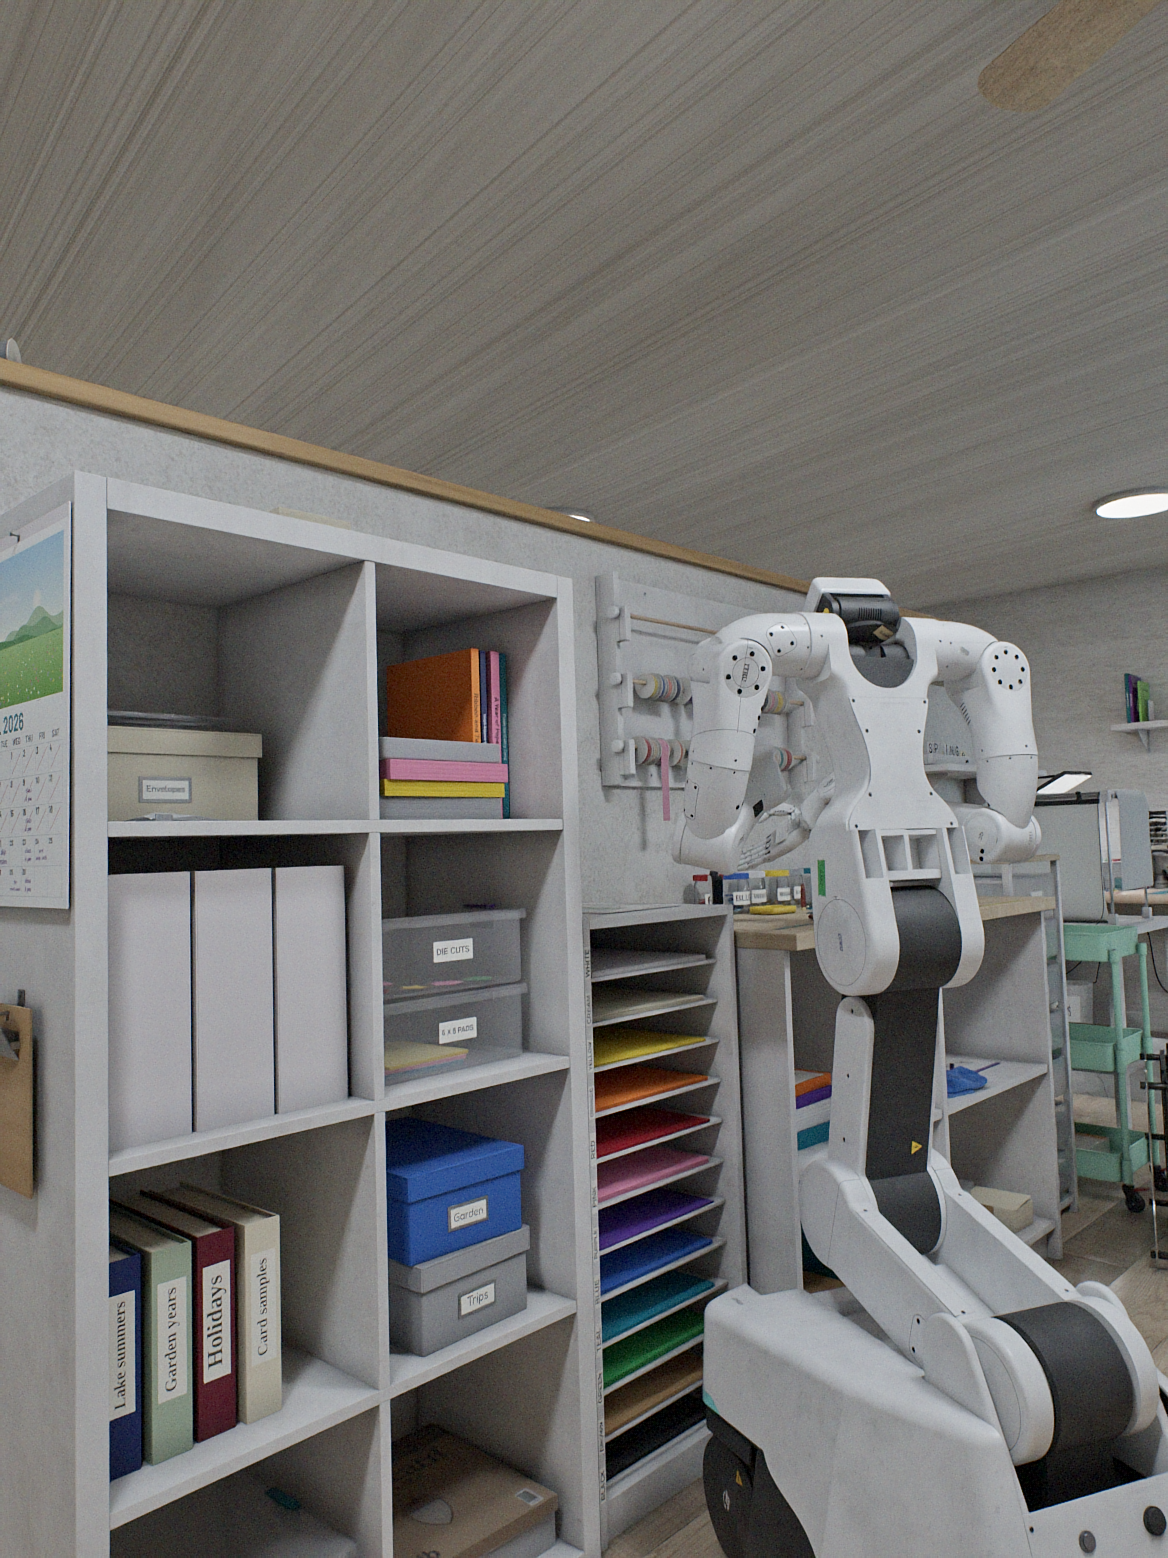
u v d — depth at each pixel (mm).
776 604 2903
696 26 1890
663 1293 1943
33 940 1241
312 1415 1347
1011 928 2893
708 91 2055
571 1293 1670
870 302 2887
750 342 3098
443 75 1991
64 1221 1166
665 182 2334
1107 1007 6041
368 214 2420
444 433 3711
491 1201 1601
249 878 1359
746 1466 1612
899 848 1661
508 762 1795
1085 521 5001
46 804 1208
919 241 2597
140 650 1652
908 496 4553
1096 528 5123
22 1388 1230
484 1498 1647
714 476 4231
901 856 1656
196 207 2375
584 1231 1681
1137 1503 1307
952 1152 2986
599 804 2359
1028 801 1745
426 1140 1691
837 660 1670
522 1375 1737
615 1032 2102
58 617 1202
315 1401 1381
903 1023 1645
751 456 4022
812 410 3605
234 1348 1330
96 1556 1142
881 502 4625
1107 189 2408
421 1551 1527
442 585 1626
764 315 2941
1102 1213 3118
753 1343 1571
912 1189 1664
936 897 1644
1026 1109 2854
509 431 3710
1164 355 3264
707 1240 1991
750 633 1639
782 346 3130
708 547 5254
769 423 3707
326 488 1910
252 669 1658
